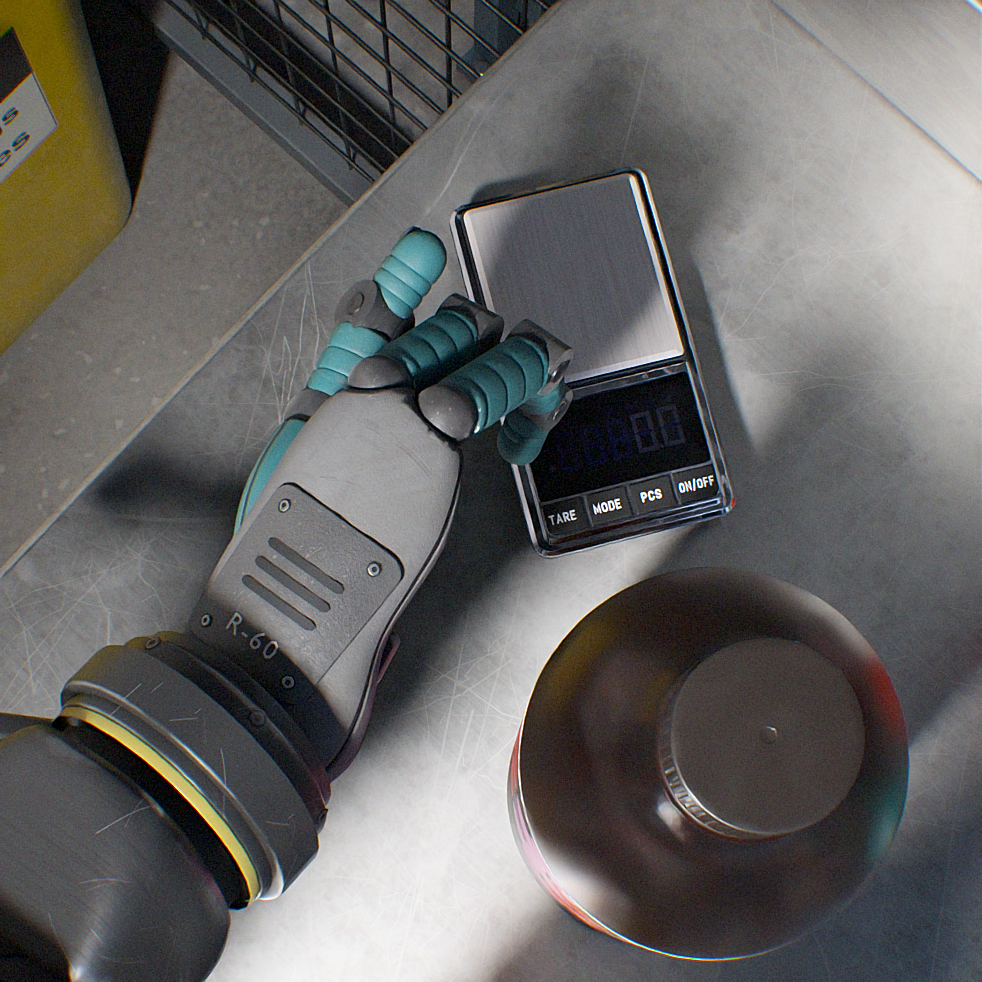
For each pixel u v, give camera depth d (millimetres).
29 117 1242
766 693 375
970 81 584
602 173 614
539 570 608
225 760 413
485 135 633
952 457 616
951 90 597
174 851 404
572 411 598
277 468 460
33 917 400
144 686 418
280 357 619
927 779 597
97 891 396
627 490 594
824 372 620
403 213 628
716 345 621
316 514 445
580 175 631
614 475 595
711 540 610
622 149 633
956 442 616
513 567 608
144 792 405
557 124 634
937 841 594
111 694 419
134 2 1473
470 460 614
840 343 622
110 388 1541
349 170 1449
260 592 444
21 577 606
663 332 601
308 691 439
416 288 488
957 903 590
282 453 468
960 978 586
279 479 455
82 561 607
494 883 590
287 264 1561
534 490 593
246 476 612
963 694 602
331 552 443
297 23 1598
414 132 1582
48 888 401
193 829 414
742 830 371
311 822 428
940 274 626
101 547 608
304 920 588
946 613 606
